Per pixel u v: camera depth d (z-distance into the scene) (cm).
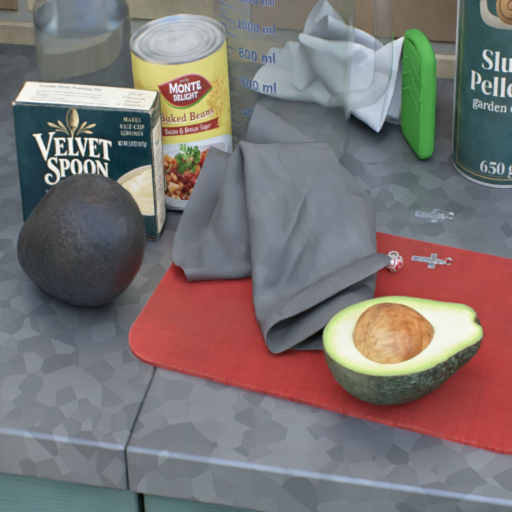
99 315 93.1
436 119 112.5
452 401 84.4
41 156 98.2
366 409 84.1
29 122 97.3
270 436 82.9
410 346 81.7
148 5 122.2
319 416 84.2
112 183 90.4
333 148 109.5
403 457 81.1
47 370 88.7
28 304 94.4
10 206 104.4
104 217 88.4
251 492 81.9
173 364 88.3
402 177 105.7
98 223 88.3
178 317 92.2
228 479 81.8
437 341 82.9
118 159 97.3
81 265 88.7
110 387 87.1
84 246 88.3
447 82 117.5
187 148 100.5
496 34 98.5
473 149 103.5
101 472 83.9
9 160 109.8
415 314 83.0
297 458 81.3
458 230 99.7
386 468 80.4
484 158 103.2
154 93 98.1
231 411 84.9
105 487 84.5
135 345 90.0
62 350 90.3
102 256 88.5
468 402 84.3
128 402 85.9
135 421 84.8
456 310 85.3
